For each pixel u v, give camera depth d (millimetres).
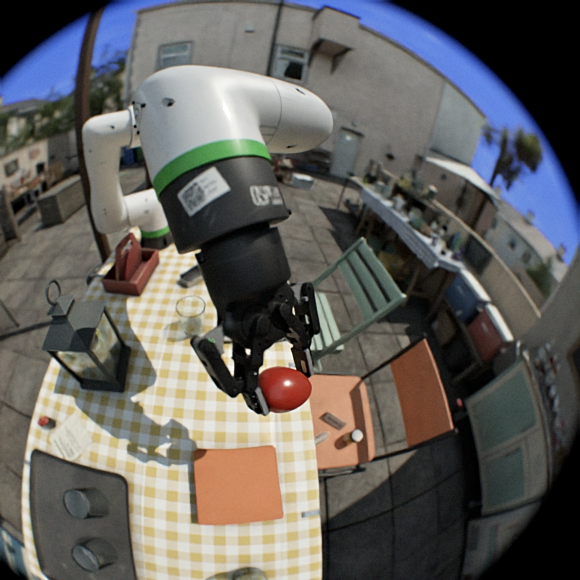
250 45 2728
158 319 630
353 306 1899
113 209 571
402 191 2291
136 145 379
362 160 5877
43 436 330
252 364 184
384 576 430
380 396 1331
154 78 86
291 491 372
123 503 295
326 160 5808
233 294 163
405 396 649
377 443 1103
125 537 239
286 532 305
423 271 2278
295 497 363
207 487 337
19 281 1597
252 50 2903
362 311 872
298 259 2273
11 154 2039
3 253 1859
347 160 6177
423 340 644
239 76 105
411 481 901
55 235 2266
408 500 815
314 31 1880
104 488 305
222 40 2504
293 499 360
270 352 606
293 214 3112
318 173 6278
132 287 649
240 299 164
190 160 116
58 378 445
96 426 398
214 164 119
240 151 120
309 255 2354
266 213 138
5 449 602
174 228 149
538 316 620
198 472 355
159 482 351
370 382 1406
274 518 305
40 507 196
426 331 1834
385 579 408
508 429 550
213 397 503
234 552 265
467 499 637
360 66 2875
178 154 115
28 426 801
